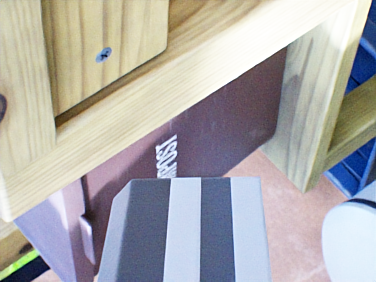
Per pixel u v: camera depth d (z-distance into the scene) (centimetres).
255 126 105.7
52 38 39.6
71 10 39.1
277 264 154.9
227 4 47.7
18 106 39.0
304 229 158.2
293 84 102.2
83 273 99.3
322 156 108.3
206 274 8.9
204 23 47.1
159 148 94.2
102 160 47.7
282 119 108.0
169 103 48.1
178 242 9.5
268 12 48.1
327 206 160.4
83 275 99.6
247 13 47.5
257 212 10.0
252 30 48.3
